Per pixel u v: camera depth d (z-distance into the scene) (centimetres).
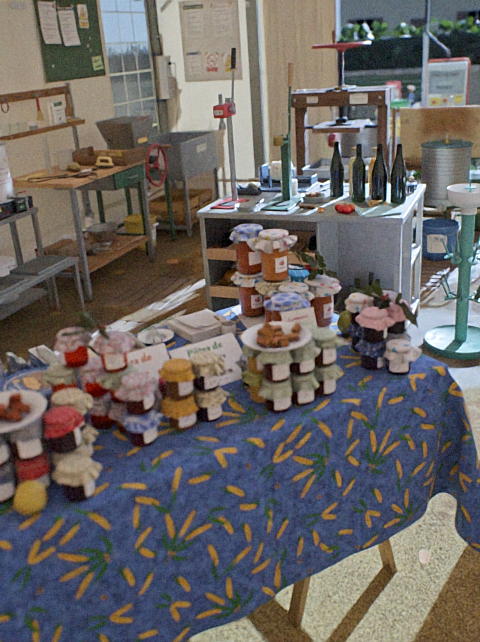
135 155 517.5
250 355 172.7
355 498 189.9
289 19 625.0
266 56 644.9
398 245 332.7
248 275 229.5
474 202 339.9
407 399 188.6
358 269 385.9
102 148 612.1
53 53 534.7
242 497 165.5
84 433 155.6
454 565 225.3
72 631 152.2
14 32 495.6
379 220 330.5
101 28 594.7
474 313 421.9
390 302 194.0
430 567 225.1
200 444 163.3
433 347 372.0
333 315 233.4
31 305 486.6
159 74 679.9
